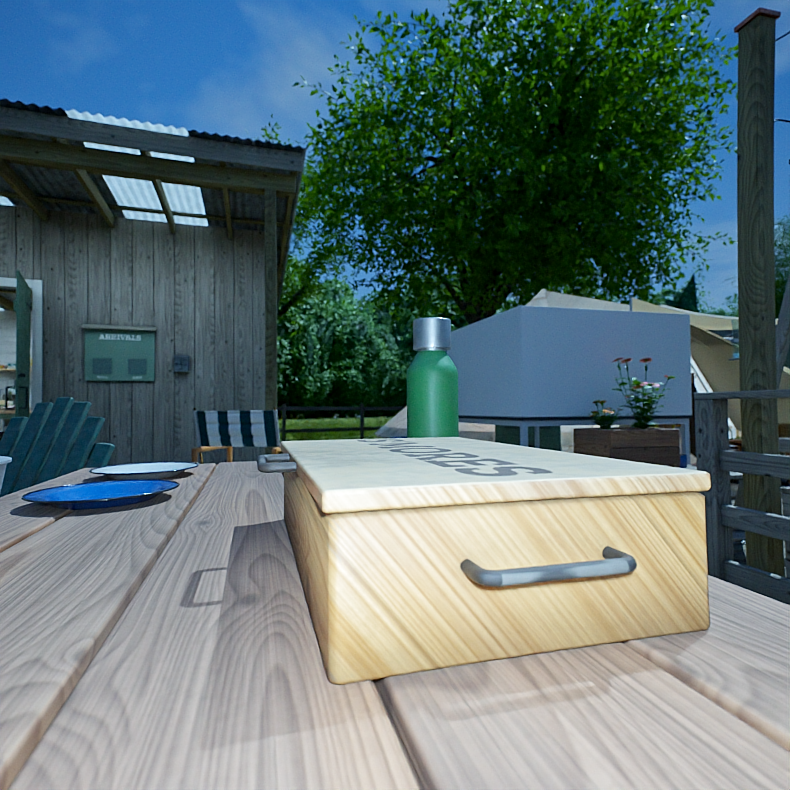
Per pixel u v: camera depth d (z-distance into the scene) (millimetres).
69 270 4912
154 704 243
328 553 258
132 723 229
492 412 3462
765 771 201
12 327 8293
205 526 601
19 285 4165
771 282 2141
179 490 875
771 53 2168
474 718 229
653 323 3404
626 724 226
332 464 367
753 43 2171
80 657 295
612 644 299
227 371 5277
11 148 3575
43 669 280
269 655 286
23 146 3595
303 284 17488
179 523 667
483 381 3593
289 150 4049
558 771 197
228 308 5299
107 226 5016
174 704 242
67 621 341
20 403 4238
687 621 312
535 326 3141
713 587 393
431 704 240
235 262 5333
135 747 213
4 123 3497
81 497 804
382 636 260
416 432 800
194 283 5217
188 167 3883
